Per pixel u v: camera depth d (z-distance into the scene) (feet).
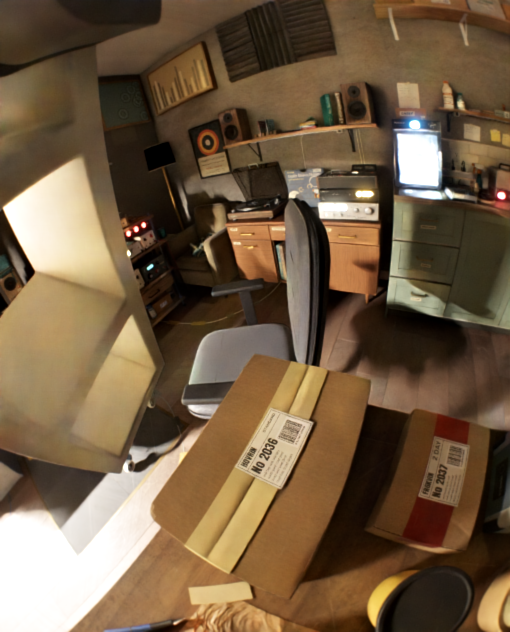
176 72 5.304
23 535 2.247
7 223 4.042
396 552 0.514
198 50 4.601
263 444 0.740
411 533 0.458
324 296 1.819
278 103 5.043
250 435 0.780
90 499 3.145
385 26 2.497
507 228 2.636
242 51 4.291
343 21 2.854
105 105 5.317
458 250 3.472
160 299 7.059
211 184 7.693
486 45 1.384
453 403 3.180
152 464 3.703
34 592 1.253
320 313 1.942
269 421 0.806
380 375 4.168
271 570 0.413
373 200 4.375
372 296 6.057
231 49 4.426
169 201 8.619
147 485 3.373
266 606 0.466
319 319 1.999
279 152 5.936
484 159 3.190
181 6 2.752
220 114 5.289
